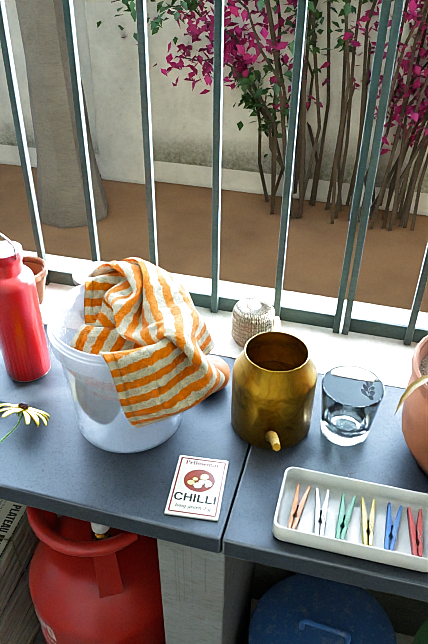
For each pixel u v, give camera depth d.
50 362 1.009
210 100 3.793
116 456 0.858
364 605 1.219
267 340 0.889
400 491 0.782
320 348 1.061
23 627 1.401
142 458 0.856
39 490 0.807
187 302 0.820
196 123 3.904
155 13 3.569
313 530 0.761
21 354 0.944
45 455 0.856
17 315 0.902
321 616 1.196
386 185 3.696
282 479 0.829
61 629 1.101
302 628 1.169
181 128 3.950
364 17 2.987
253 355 0.910
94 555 0.990
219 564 0.840
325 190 3.942
